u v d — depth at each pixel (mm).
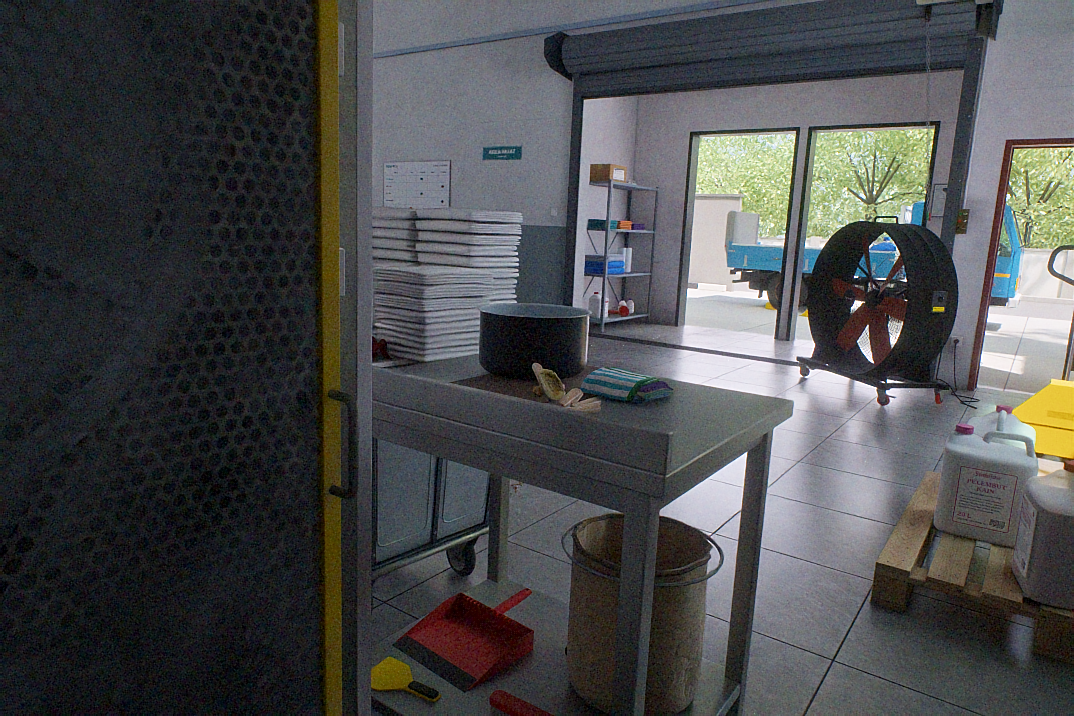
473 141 8668
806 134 7924
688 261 9094
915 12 5479
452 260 2112
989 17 5530
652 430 971
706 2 6804
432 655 1579
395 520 2015
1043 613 2071
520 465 1153
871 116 7523
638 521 1023
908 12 5505
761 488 1459
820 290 6172
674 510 3055
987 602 2153
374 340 1801
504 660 1551
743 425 1244
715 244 15326
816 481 3504
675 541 1565
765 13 6153
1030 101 5443
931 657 2052
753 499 1471
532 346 1483
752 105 8231
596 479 1033
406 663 1556
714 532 2853
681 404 1376
